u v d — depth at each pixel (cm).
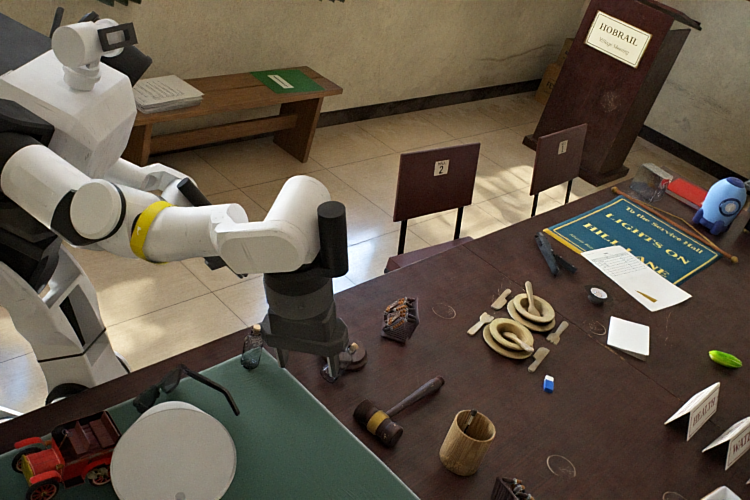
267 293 99.9
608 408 184.4
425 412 166.8
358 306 192.3
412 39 475.4
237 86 367.9
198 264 316.2
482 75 557.7
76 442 126.2
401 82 492.3
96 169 136.3
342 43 432.1
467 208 421.1
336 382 167.3
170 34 347.3
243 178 384.6
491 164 479.5
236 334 171.8
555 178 320.9
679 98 572.1
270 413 154.7
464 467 152.9
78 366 159.5
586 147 493.3
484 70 555.8
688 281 250.2
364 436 156.2
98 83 135.8
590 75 480.7
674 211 295.7
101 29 124.8
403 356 180.6
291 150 417.7
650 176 295.8
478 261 226.0
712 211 284.6
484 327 198.9
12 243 144.8
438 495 148.5
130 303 285.6
